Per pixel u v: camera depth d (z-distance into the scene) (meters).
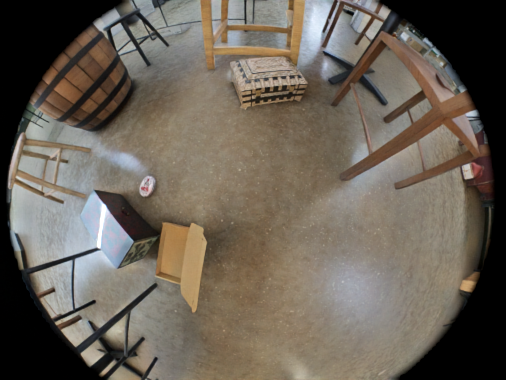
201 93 0.617
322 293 0.493
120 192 0.547
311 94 0.619
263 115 0.596
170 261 0.508
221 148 0.573
